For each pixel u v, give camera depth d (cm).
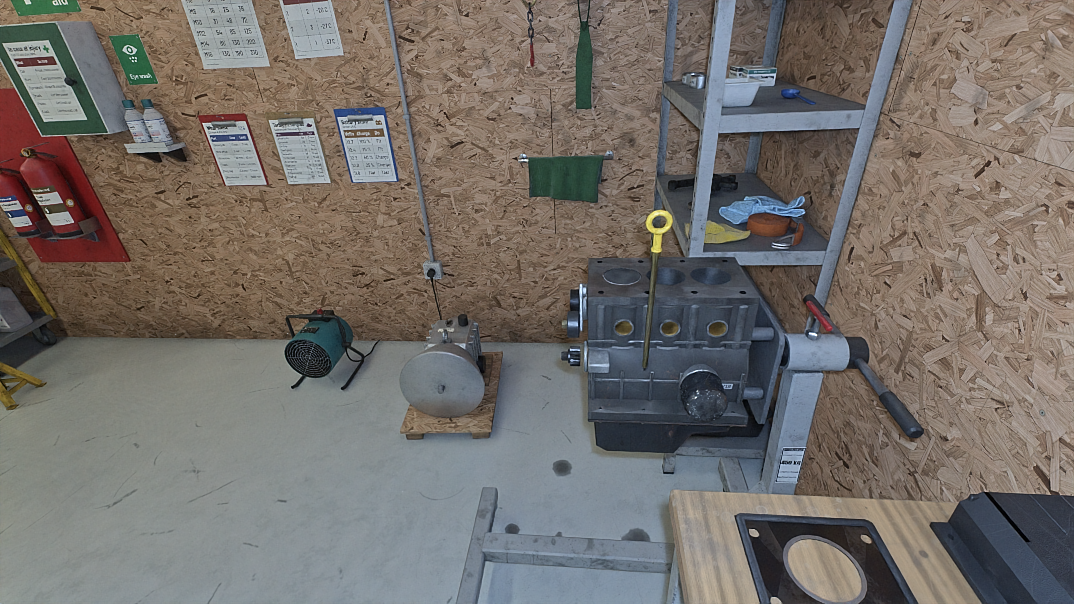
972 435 84.8
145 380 246.2
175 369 253.2
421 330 260.1
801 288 153.2
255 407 223.1
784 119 114.2
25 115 219.7
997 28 79.8
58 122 205.3
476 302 247.5
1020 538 51.3
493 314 250.2
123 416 222.7
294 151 216.2
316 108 206.2
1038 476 72.3
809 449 147.4
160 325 277.0
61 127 206.3
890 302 108.0
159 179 230.5
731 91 121.2
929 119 95.8
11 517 176.8
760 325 94.6
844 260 127.5
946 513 61.0
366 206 226.7
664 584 143.1
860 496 119.6
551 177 204.7
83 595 149.8
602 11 177.9
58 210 228.8
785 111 114.7
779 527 60.4
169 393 235.7
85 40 195.3
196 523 170.3
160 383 243.2
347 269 245.3
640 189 209.7
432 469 185.6
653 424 97.0
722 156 199.4
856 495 121.4
